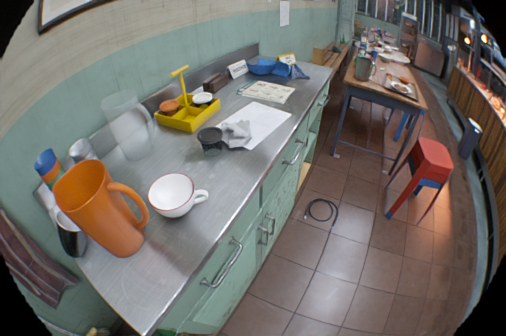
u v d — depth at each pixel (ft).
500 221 2.389
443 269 3.080
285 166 2.590
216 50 3.189
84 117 1.678
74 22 1.109
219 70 3.371
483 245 2.927
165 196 1.550
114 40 1.646
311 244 4.224
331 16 10.051
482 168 4.671
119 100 2.020
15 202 0.962
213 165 1.873
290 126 2.282
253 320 3.075
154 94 2.389
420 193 4.946
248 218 1.938
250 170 1.818
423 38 13.359
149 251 1.262
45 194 1.341
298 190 5.330
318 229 4.483
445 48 11.052
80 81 1.492
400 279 3.285
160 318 0.937
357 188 5.279
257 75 3.399
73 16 1.057
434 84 12.275
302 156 3.500
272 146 2.042
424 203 4.671
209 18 2.732
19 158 1.010
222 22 3.019
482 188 4.583
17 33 0.443
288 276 3.728
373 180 5.449
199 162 1.904
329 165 5.947
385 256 3.782
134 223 1.213
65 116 1.461
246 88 2.990
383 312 2.816
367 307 2.998
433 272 3.135
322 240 4.274
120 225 1.053
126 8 1.559
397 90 4.320
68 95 1.419
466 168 5.477
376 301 3.051
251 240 2.357
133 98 2.187
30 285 0.837
